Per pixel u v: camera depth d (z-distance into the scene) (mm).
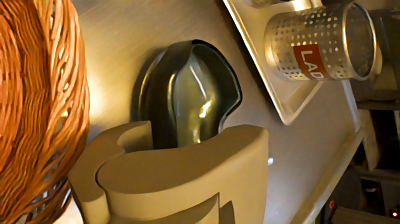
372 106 1890
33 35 212
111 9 306
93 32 296
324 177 546
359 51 419
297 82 485
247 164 159
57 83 204
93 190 124
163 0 342
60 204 197
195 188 131
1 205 200
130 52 322
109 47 307
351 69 349
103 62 304
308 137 515
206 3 379
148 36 333
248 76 424
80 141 209
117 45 312
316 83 494
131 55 322
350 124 591
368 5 497
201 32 375
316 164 536
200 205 135
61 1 196
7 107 227
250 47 398
